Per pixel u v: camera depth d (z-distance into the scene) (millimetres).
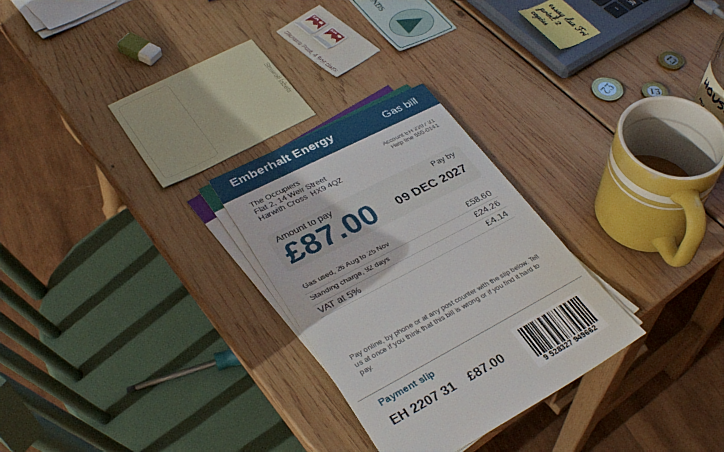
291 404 628
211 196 732
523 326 657
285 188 734
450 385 631
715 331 1486
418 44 833
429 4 866
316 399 630
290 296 675
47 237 1611
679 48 830
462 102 792
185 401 940
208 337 985
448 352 646
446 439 608
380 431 612
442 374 636
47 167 1706
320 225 712
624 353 1008
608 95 792
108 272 1035
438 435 610
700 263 691
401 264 690
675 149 701
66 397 842
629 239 689
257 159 752
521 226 708
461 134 764
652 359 1271
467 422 615
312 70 817
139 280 1028
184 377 957
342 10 864
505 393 627
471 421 615
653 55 825
